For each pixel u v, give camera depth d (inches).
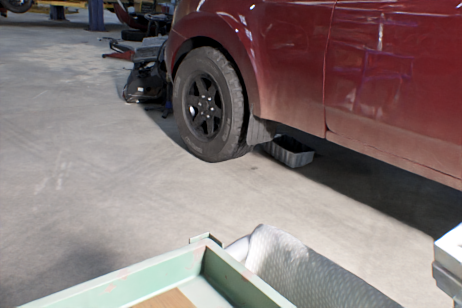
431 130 60.90
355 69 69.79
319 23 74.36
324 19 73.29
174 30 109.06
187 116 113.37
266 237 19.27
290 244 18.62
